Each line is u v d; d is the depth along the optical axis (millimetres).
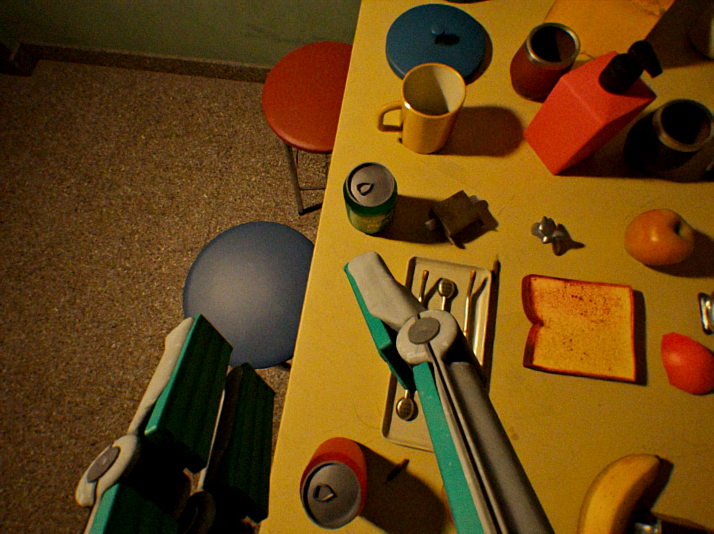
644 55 382
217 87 1500
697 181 535
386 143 572
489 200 540
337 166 565
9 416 1196
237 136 1436
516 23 622
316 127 909
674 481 438
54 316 1277
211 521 93
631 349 458
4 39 1443
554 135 502
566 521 432
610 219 525
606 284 482
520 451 453
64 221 1370
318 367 489
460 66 585
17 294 1303
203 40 1340
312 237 1315
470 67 583
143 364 1222
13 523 1114
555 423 459
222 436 113
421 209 541
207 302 804
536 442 455
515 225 529
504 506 54
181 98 1493
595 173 545
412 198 546
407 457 456
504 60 603
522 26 620
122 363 1226
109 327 1259
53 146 1458
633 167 535
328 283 518
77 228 1361
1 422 1192
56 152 1450
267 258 826
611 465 428
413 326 88
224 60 1422
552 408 464
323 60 960
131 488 79
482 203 540
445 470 60
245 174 1391
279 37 1271
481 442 63
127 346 1240
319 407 475
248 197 1366
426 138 520
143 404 98
